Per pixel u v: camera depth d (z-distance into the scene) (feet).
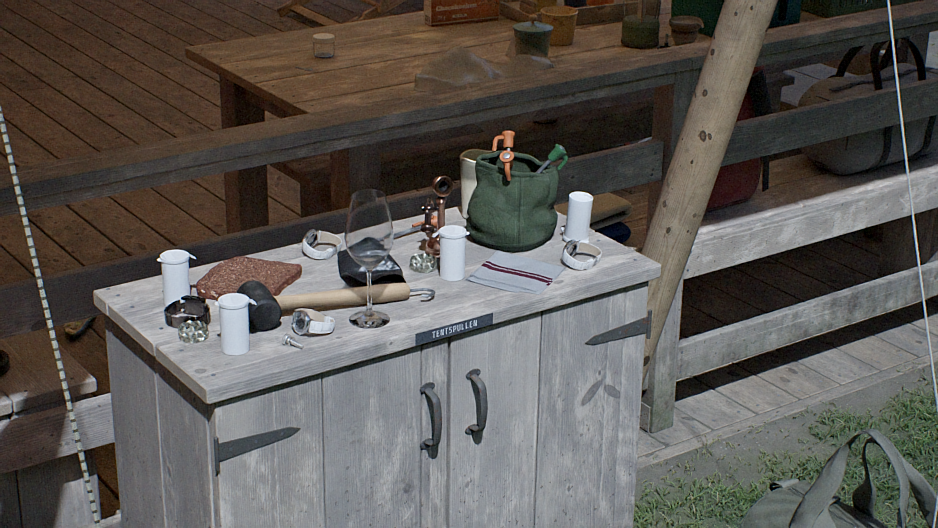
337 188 12.956
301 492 8.979
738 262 13.145
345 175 12.799
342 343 8.854
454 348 9.270
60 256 16.269
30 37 23.699
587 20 15.139
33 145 19.332
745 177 13.535
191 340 8.814
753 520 10.717
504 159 9.788
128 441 9.655
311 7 25.605
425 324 9.099
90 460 10.502
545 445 9.967
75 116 20.372
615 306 9.907
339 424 8.971
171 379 8.860
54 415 9.995
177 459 9.053
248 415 8.591
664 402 13.102
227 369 8.543
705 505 12.098
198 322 8.933
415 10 25.557
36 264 6.096
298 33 14.698
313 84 13.264
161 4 25.607
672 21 14.541
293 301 9.088
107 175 9.526
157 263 10.047
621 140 16.339
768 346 13.728
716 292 15.759
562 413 9.957
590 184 11.918
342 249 10.068
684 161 10.286
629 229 12.860
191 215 17.371
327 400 8.864
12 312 9.595
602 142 16.197
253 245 10.408
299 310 8.912
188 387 8.535
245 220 14.639
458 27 14.985
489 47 14.385
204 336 8.840
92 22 24.530
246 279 9.498
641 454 12.842
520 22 13.980
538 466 9.995
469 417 9.519
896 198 14.043
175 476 9.138
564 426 10.006
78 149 19.234
